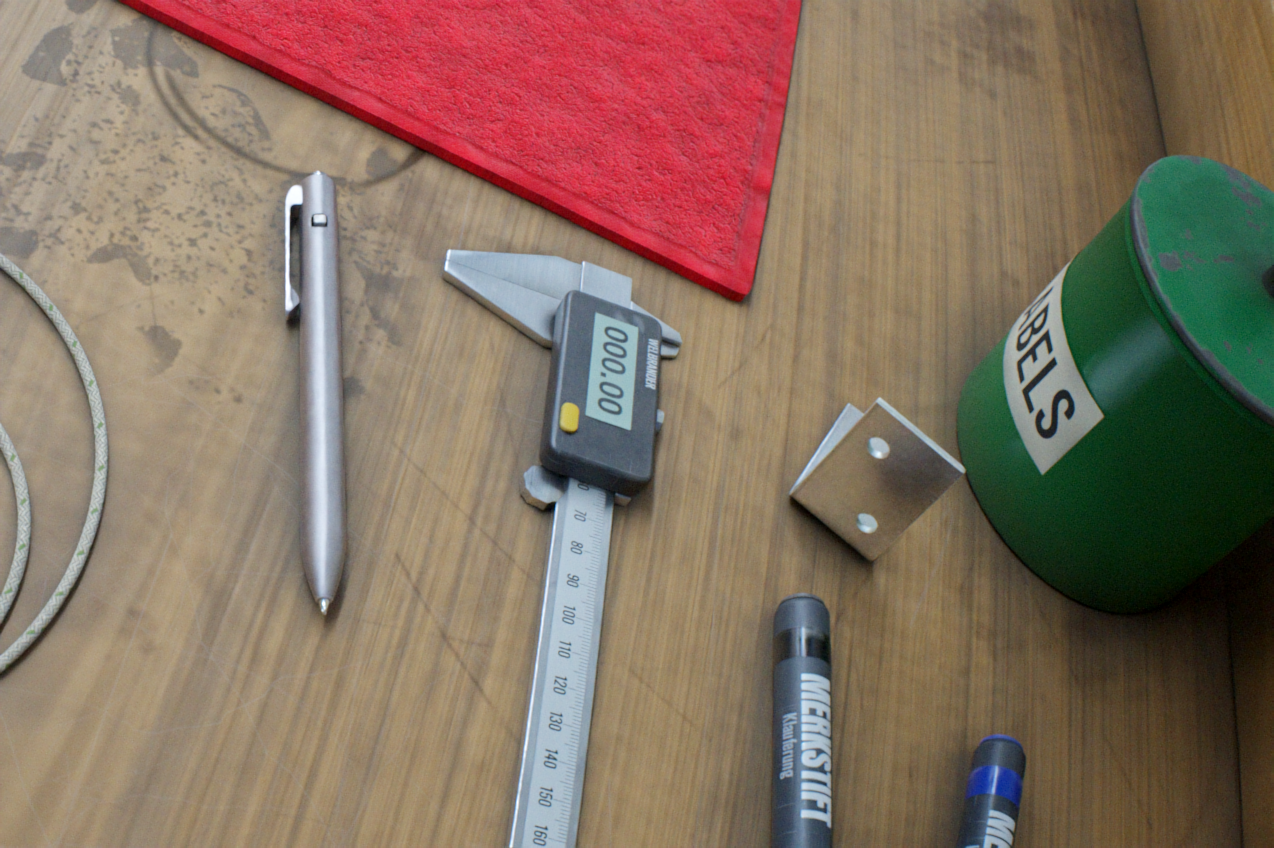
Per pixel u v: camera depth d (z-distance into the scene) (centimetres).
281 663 38.2
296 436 42.1
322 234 44.9
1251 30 56.7
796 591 43.0
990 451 46.1
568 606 40.6
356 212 47.3
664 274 49.0
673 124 52.6
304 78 49.4
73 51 48.4
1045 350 44.2
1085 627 44.9
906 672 42.3
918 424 48.0
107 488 39.9
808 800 37.4
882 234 52.8
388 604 39.8
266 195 46.8
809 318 49.5
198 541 39.6
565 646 39.9
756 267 50.2
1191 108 59.8
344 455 42.1
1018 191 56.5
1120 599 44.7
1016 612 44.5
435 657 39.2
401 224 47.4
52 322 42.4
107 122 47.0
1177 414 39.8
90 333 42.5
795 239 51.5
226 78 49.3
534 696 38.8
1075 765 41.8
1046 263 54.5
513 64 52.3
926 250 53.0
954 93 59.0
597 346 44.8
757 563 43.3
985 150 57.4
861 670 42.0
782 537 44.0
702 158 52.0
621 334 45.3
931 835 39.4
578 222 49.2
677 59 54.8
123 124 47.1
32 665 36.6
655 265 49.1
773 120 54.2
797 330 49.0
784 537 44.1
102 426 40.5
